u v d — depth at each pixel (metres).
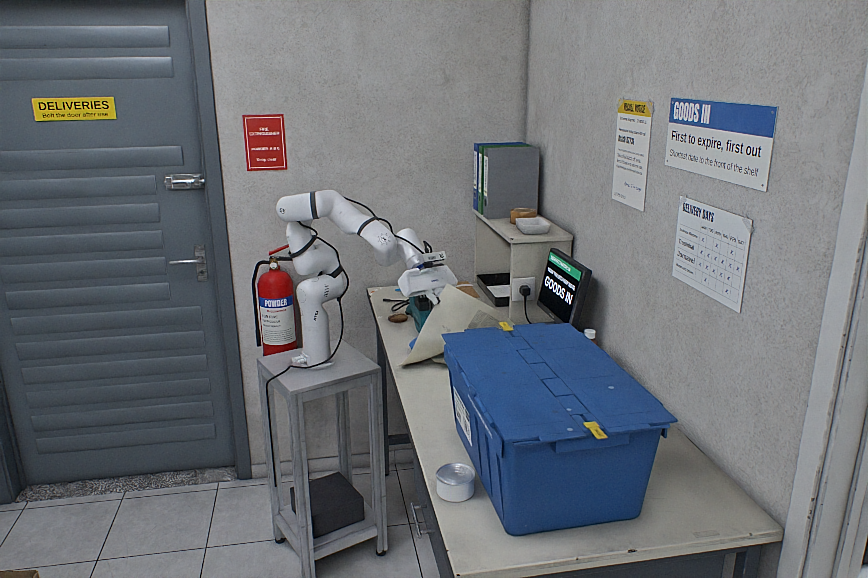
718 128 1.560
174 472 3.238
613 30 2.056
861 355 1.219
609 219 2.169
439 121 2.859
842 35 1.188
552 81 2.584
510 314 2.511
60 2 2.584
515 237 2.428
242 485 3.140
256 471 3.183
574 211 2.451
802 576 1.375
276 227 2.870
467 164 2.934
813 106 1.268
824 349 1.263
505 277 3.017
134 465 3.196
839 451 1.278
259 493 3.080
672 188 1.781
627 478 1.394
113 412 3.096
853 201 1.173
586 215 2.347
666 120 1.789
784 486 1.416
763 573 1.502
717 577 1.501
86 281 2.908
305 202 2.204
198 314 3.031
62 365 2.996
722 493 1.529
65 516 2.928
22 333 2.921
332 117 2.778
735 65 1.489
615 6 2.033
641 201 1.945
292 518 2.667
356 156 2.841
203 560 2.662
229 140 2.734
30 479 3.126
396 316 2.594
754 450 1.508
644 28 1.871
